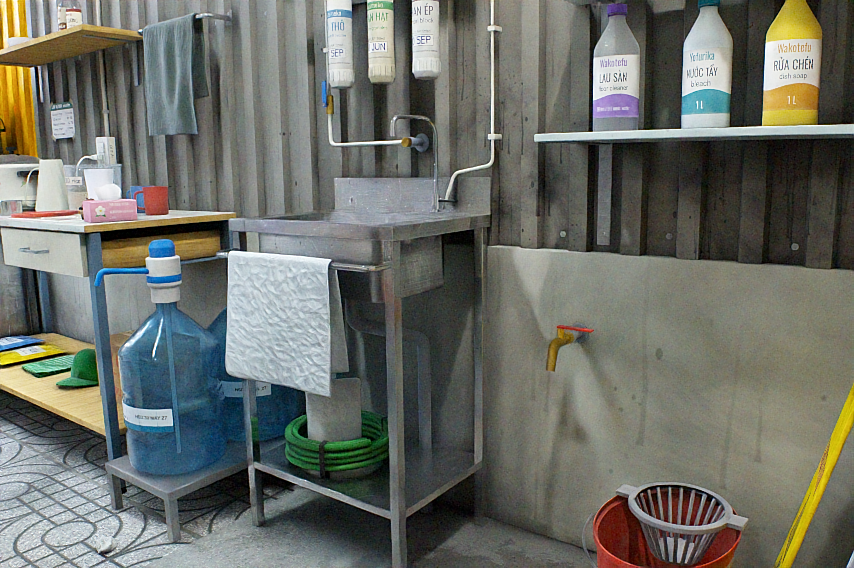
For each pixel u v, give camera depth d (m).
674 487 1.430
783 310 1.327
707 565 1.146
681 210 1.418
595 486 1.630
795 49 1.123
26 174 2.534
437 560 1.638
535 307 1.658
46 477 2.094
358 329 1.687
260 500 1.797
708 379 1.435
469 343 1.789
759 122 1.304
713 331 1.415
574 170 1.547
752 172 1.325
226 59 2.196
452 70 1.711
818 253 1.276
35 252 1.951
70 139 2.897
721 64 1.216
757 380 1.375
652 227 1.482
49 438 2.407
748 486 1.415
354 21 1.887
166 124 2.277
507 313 1.707
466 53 1.692
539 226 1.627
